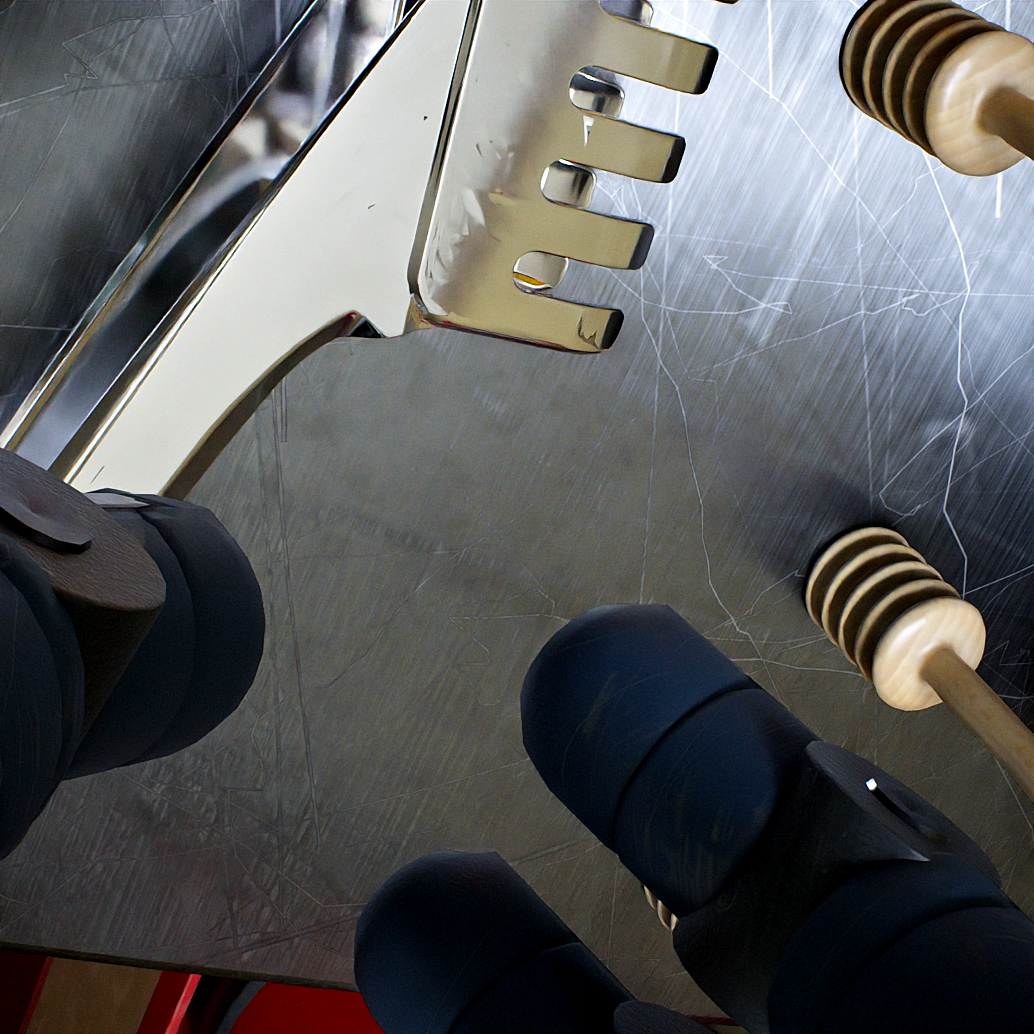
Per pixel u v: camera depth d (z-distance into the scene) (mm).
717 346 281
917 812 124
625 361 276
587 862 323
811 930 115
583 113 223
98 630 101
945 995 106
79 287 238
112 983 1146
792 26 259
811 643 318
